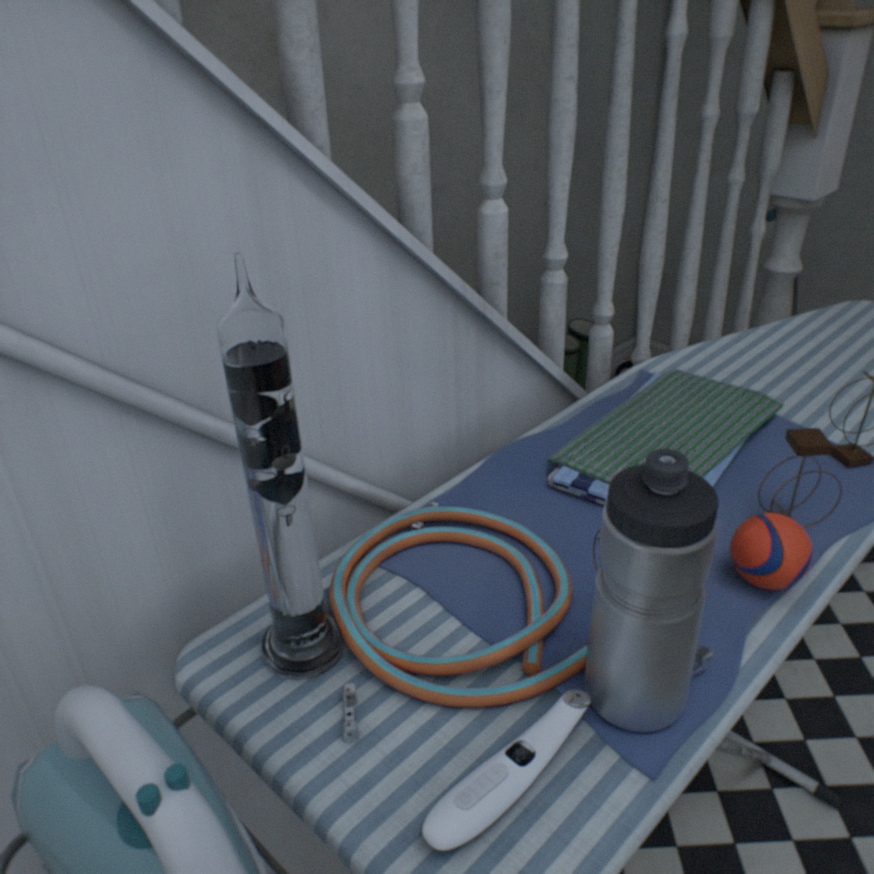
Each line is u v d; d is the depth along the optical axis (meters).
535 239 2.323
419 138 0.704
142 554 0.637
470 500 0.815
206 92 0.545
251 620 0.680
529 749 0.536
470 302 0.809
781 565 0.651
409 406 0.811
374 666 0.610
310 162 0.616
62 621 0.605
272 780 0.554
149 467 0.614
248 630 0.670
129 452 0.597
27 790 0.494
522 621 0.667
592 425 0.893
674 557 0.477
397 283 0.739
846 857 1.381
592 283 2.628
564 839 0.504
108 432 0.579
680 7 0.940
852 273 2.341
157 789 0.408
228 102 0.558
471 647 0.645
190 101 0.539
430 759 0.557
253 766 0.568
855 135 2.193
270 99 1.556
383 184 1.837
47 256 0.506
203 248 0.583
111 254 0.535
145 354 0.579
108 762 0.432
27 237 0.494
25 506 0.553
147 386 0.589
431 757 0.558
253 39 1.489
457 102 1.916
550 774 0.543
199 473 0.650
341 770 0.552
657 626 0.507
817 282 2.422
